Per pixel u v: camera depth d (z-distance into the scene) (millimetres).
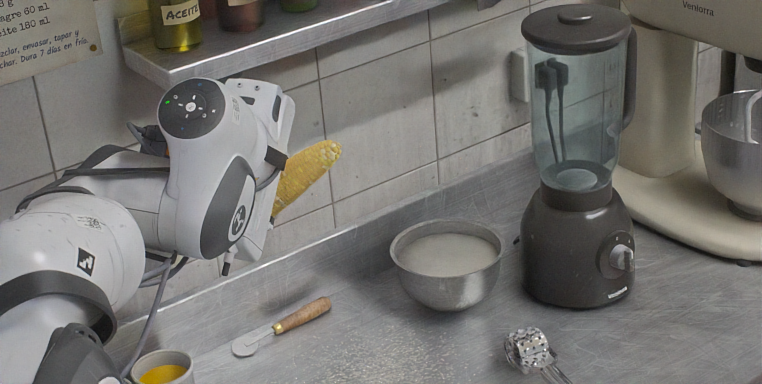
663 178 2041
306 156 1475
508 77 1976
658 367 1650
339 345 1754
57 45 1486
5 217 1536
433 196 1928
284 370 1712
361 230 1862
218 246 1240
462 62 1905
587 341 1715
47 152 1539
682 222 1914
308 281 1834
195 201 1216
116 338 1664
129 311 1695
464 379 1661
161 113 1217
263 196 1428
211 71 1477
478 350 1717
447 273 1766
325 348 1750
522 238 1797
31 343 891
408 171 1920
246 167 1253
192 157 1209
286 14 1587
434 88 1890
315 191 1819
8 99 1484
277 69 1703
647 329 1729
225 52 1484
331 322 1807
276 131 1369
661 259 1887
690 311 1759
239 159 1247
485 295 1780
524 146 2055
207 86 1222
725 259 1873
